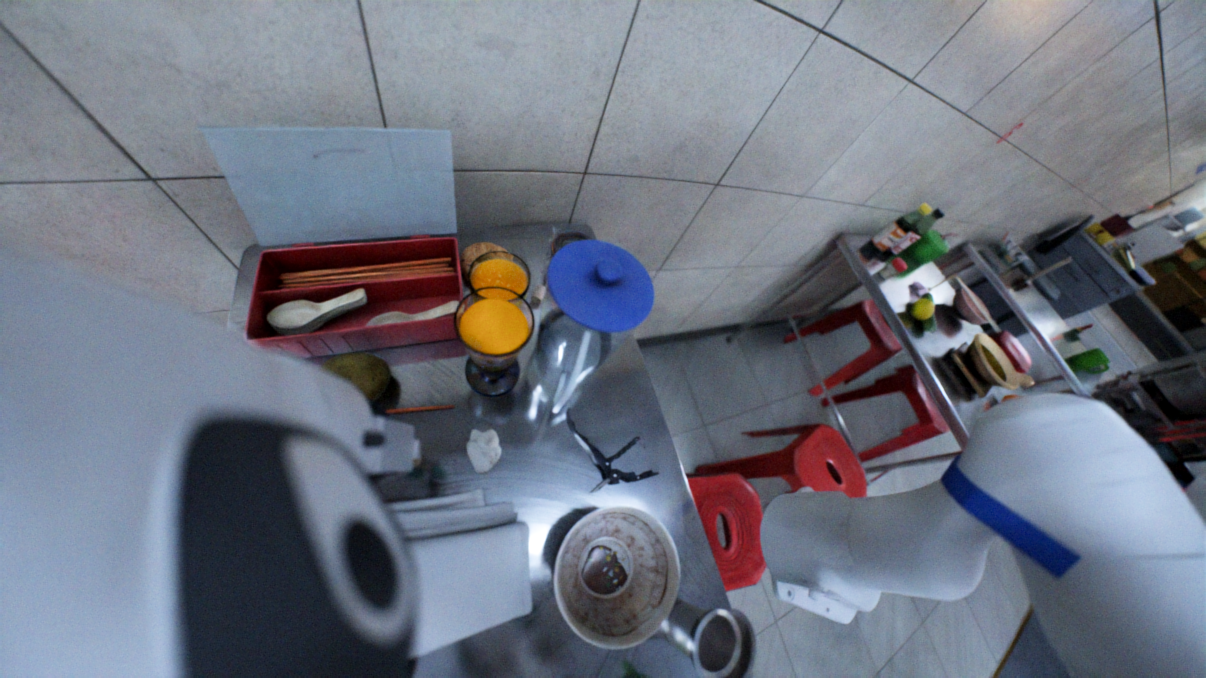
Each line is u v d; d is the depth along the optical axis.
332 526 0.086
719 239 0.872
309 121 0.352
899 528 0.303
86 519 0.050
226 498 0.068
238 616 0.057
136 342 0.071
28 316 0.052
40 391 0.051
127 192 0.339
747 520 0.787
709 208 0.743
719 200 0.725
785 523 0.444
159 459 0.065
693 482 0.794
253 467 0.076
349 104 0.353
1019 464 0.222
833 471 0.967
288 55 0.292
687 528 0.447
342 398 0.167
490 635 0.331
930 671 1.142
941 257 1.640
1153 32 0.542
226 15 0.249
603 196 0.626
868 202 0.897
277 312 0.391
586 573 0.381
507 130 0.451
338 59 0.311
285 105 0.329
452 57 0.346
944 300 1.051
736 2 0.366
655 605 0.353
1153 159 1.243
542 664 0.330
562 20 0.344
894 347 1.326
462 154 0.463
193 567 0.058
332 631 0.067
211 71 0.279
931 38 0.460
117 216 0.356
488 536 0.319
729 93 0.485
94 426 0.057
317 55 0.301
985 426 0.255
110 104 0.268
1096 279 1.945
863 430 1.655
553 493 0.422
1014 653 1.285
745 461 1.085
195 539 0.060
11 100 0.237
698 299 1.191
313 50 0.296
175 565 0.056
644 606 0.361
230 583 0.060
